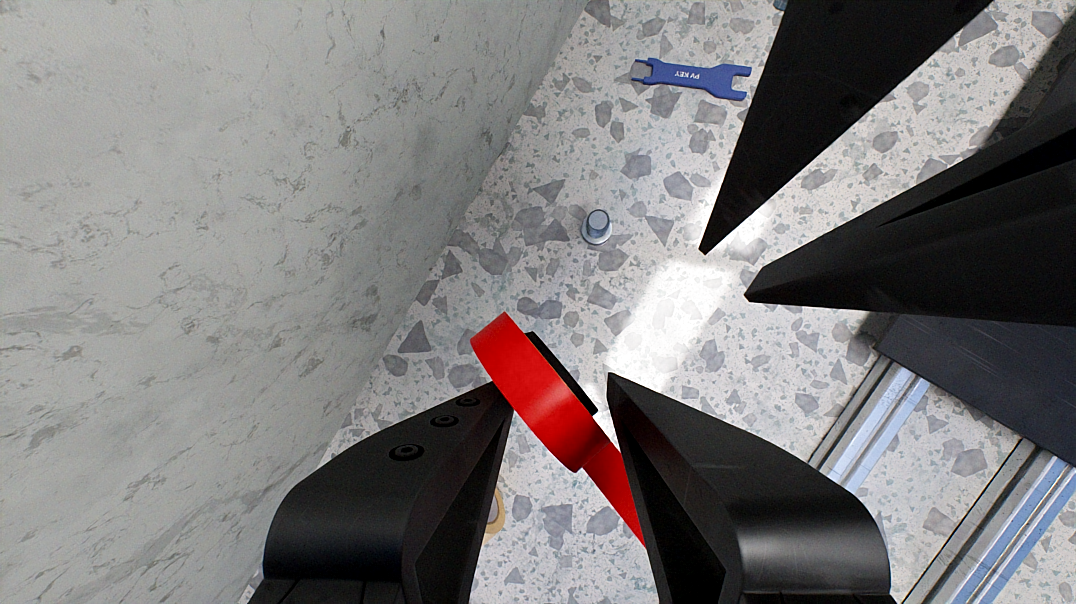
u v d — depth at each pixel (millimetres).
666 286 401
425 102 256
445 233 404
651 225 402
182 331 187
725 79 386
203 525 298
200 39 131
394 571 53
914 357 345
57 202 121
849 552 51
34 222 119
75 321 144
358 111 210
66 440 166
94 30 109
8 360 132
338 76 187
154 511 240
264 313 231
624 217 404
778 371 392
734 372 396
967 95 370
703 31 393
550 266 413
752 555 51
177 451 229
